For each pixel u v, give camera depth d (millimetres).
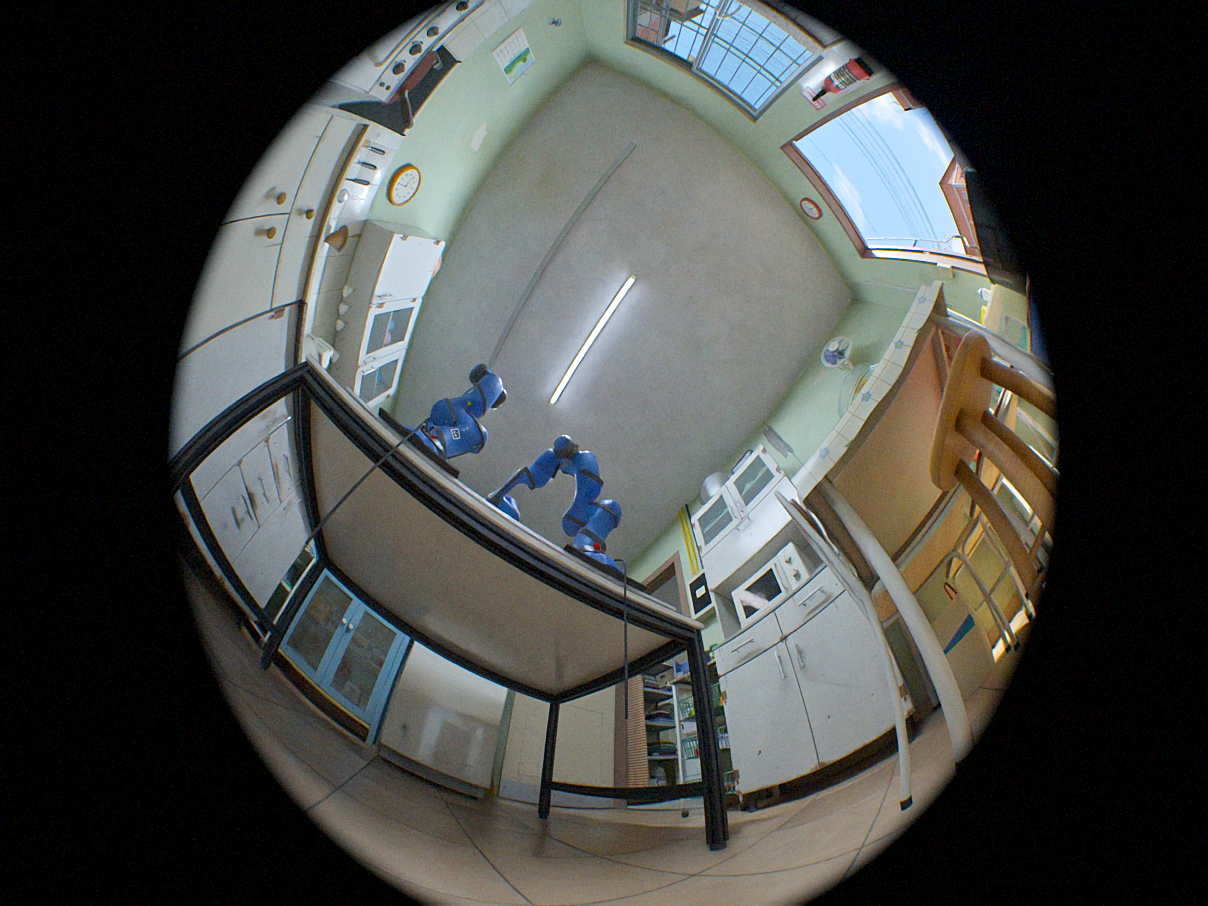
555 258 1850
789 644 896
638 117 1234
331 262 700
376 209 775
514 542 643
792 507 662
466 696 1048
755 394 2323
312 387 415
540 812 660
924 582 389
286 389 351
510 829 373
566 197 1611
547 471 1286
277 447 542
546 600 777
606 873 170
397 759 561
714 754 478
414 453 575
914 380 440
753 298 1935
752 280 1866
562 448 1226
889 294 1233
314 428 518
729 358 2190
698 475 2724
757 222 1622
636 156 1432
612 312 2055
